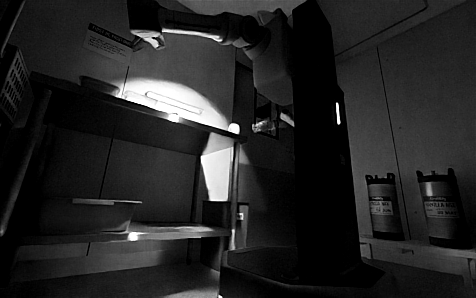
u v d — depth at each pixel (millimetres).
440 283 1340
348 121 2465
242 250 845
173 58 1849
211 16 745
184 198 1660
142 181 1491
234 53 2351
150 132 1243
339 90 827
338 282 520
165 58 1799
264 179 2298
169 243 1520
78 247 1202
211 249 1470
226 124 2076
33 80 747
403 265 1771
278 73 829
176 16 690
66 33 1376
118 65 1544
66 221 785
